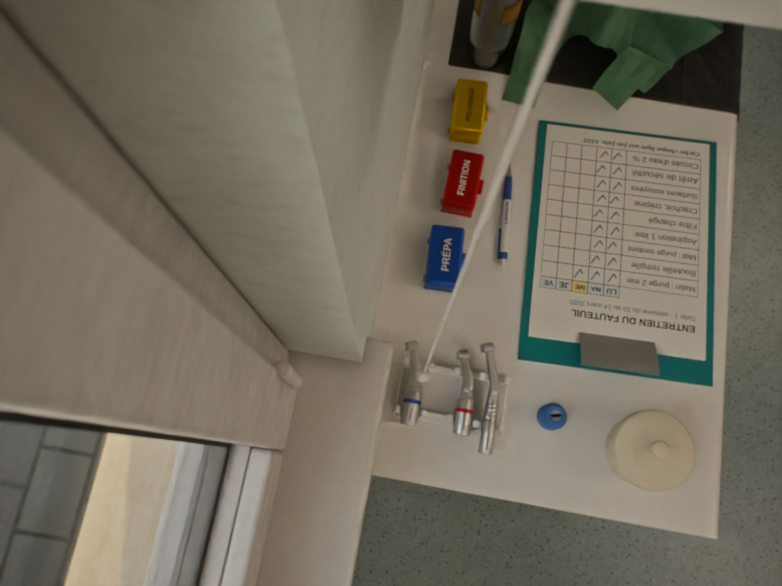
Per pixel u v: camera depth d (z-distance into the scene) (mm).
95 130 221
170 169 257
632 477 684
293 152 223
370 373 663
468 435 720
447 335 775
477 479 733
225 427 375
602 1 239
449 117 848
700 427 748
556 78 862
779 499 1570
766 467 1589
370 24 306
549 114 850
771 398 1632
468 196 783
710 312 779
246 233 319
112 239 201
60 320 179
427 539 1546
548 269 792
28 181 154
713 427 748
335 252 323
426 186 823
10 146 146
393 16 400
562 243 800
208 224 316
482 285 791
